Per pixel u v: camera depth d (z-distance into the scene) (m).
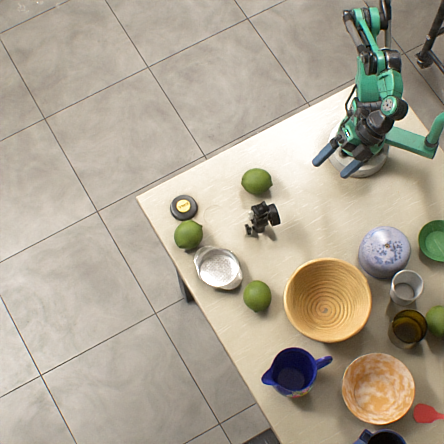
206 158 2.960
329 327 1.981
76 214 2.896
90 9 3.179
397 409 1.888
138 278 2.815
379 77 1.698
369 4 3.168
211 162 2.142
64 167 2.957
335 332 1.959
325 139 2.159
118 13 3.171
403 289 2.017
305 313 1.992
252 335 1.989
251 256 2.055
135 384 2.694
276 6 3.170
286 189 2.113
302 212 2.092
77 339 2.747
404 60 3.083
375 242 1.976
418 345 1.974
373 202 2.098
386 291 2.020
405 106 1.671
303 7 3.167
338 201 2.101
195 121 3.010
